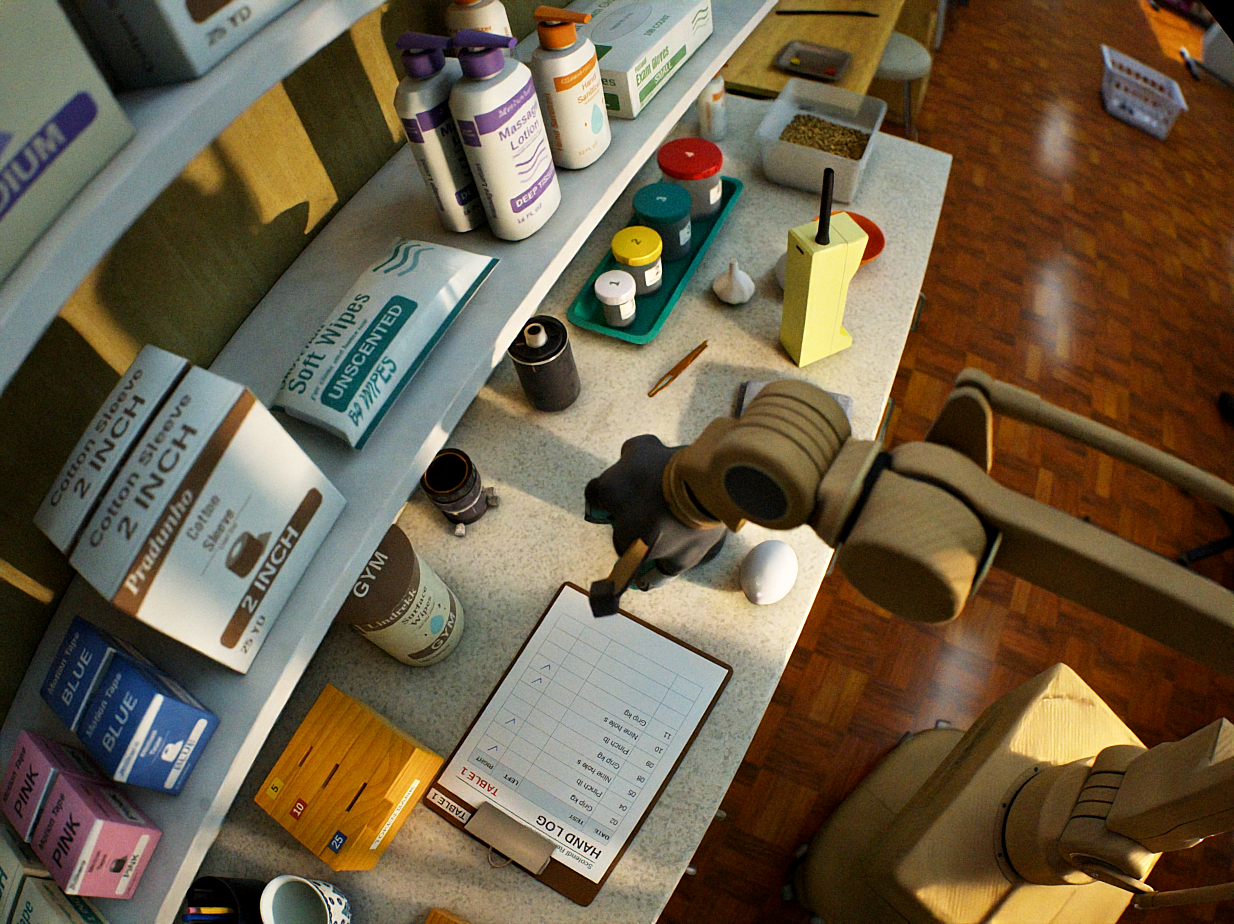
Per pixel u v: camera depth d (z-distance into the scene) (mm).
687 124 1249
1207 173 2236
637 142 661
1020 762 727
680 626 835
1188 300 1929
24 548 482
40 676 502
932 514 362
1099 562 323
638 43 650
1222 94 2592
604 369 1010
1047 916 623
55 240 222
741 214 1113
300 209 643
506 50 676
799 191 1123
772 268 1050
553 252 603
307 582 499
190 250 545
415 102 497
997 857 681
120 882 391
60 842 356
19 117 188
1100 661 1506
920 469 381
